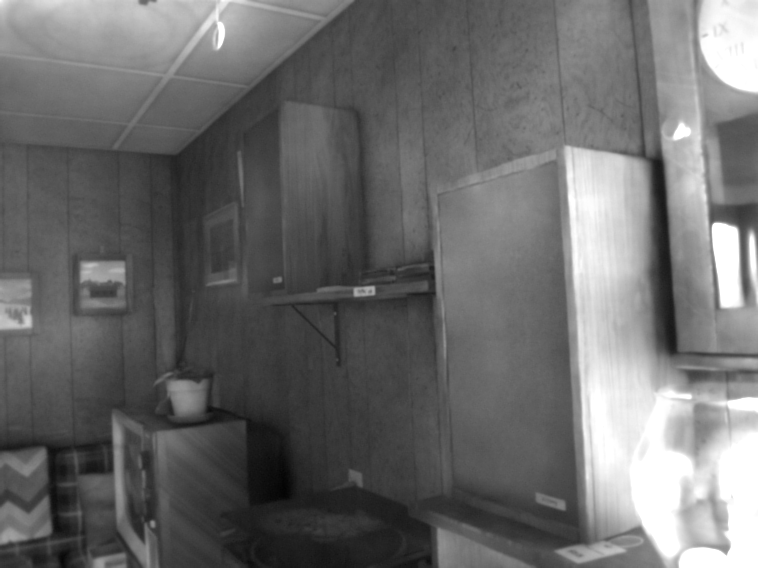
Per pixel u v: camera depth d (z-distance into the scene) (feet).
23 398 9.222
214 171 8.980
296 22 6.038
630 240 2.680
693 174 2.532
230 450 5.842
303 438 6.617
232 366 8.429
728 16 2.553
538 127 3.810
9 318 9.170
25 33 5.887
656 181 2.809
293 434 6.826
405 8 4.969
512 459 2.791
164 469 5.523
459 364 3.096
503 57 4.053
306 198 5.169
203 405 5.976
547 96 3.745
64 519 8.448
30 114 8.190
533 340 2.681
